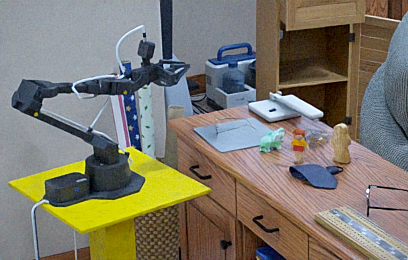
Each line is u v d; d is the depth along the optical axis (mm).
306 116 3605
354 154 3394
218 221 3520
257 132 3574
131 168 3530
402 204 3064
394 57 3749
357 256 2799
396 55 3748
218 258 3577
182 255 3851
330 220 2946
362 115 3894
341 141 3313
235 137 3542
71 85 3214
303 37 5076
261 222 3254
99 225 3170
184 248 3822
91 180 3359
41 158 4077
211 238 3598
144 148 3957
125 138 3998
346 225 2916
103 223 3178
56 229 4191
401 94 3562
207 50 6060
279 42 5055
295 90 5174
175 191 3360
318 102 5231
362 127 3844
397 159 3468
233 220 3416
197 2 5947
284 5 4659
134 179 3429
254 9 6102
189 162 3656
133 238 3465
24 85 3185
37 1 3888
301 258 3070
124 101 4084
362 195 3125
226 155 3422
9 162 4030
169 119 4061
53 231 4189
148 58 3359
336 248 2851
